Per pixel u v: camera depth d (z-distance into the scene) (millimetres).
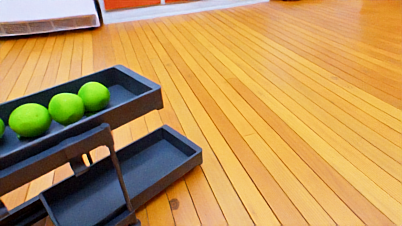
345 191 623
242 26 1696
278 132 807
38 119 429
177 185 658
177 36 1599
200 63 1258
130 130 860
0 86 1149
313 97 961
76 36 1679
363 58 1208
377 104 906
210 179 668
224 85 1068
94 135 417
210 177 673
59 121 448
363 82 1031
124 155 694
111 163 675
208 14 1977
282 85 1044
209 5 2078
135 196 556
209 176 676
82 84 548
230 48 1397
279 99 961
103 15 1872
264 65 1203
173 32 1665
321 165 691
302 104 927
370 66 1139
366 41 1371
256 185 646
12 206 639
